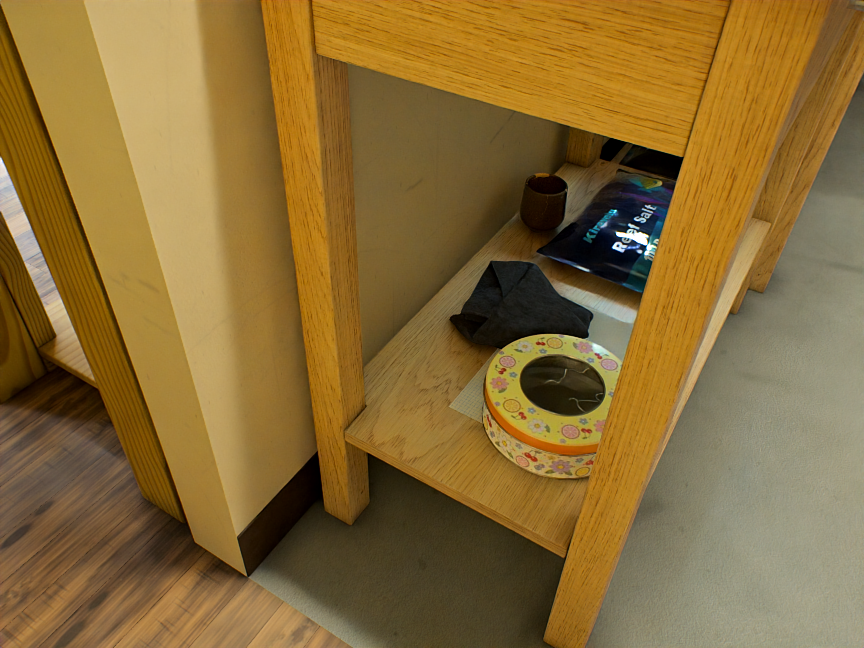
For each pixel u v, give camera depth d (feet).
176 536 3.395
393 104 2.826
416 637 3.062
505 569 3.307
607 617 3.152
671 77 1.472
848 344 4.527
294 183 2.259
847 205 5.763
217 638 3.042
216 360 2.462
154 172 1.929
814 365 4.377
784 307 4.786
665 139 1.551
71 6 1.624
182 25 1.834
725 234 1.583
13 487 3.582
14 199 5.524
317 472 3.449
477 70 1.701
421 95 2.987
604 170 4.658
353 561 3.318
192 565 3.286
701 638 3.097
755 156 1.455
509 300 3.390
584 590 2.676
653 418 2.004
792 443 3.915
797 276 5.045
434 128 3.192
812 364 4.383
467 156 3.602
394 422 3.012
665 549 3.409
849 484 3.724
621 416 2.066
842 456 3.859
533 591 3.231
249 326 2.552
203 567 3.280
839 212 5.683
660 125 1.540
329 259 2.389
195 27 1.871
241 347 2.557
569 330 3.323
